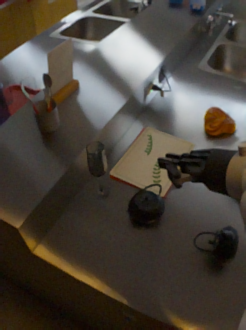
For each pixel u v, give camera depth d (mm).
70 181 1020
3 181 955
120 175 1129
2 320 1637
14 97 1509
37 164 996
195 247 932
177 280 864
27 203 894
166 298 830
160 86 1487
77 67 1388
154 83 1384
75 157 1009
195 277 866
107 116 1139
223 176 468
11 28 3239
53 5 3680
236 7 2239
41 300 1631
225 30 1932
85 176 1104
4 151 1045
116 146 1242
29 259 1036
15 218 860
